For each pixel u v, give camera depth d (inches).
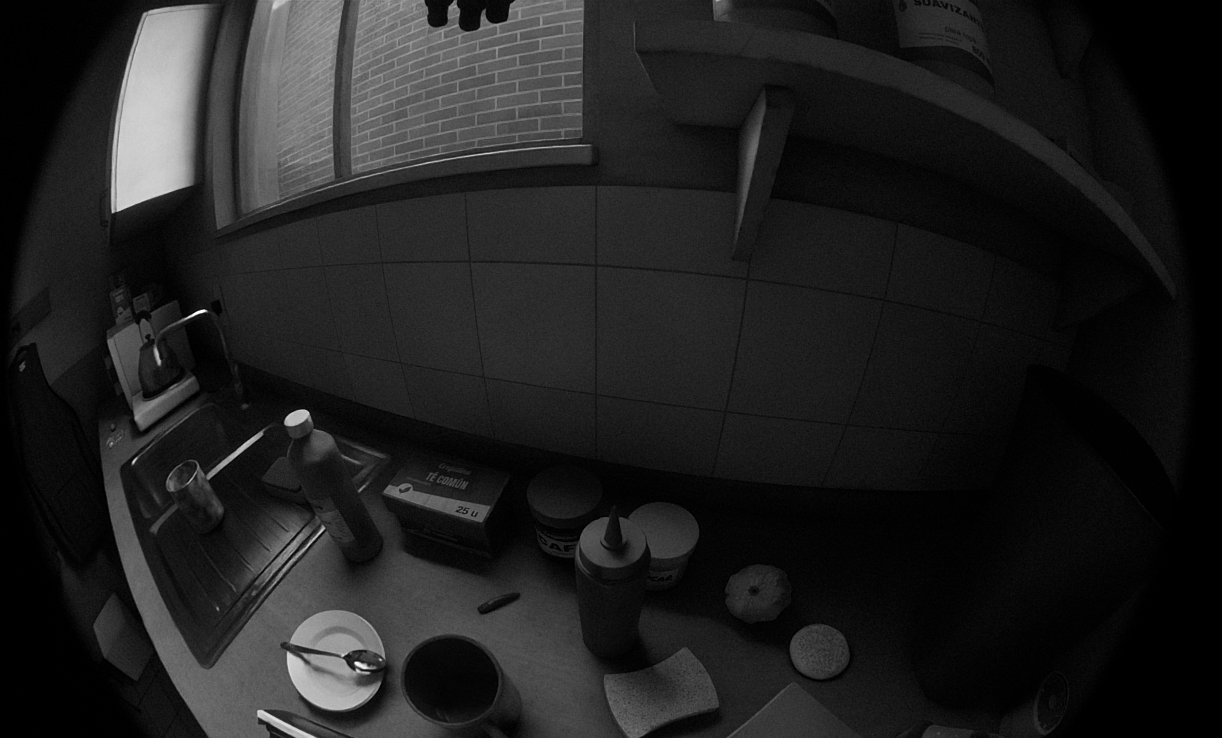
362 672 8.19
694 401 16.06
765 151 7.29
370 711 7.38
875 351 12.90
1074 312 7.03
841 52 3.93
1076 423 5.65
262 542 12.95
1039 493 4.71
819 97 5.73
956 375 11.97
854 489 15.79
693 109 9.05
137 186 11.30
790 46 4.18
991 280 9.81
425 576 13.77
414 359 19.41
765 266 12.92
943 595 8.13
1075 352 8.20
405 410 21.51
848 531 15.52
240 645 7.22
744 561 14.90
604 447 18.42
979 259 9.74
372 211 16.12
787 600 11.03
